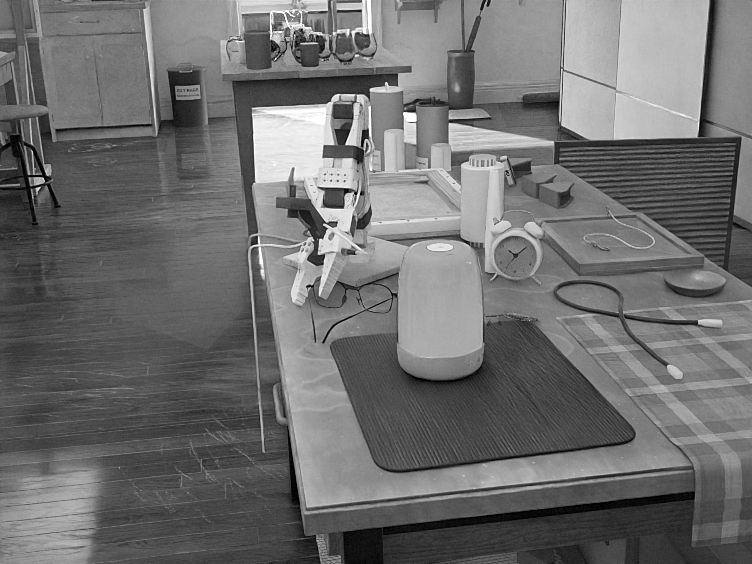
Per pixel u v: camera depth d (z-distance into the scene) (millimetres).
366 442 992
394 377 1132
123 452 2517
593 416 1028
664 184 3090
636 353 1187
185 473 2409
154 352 3132
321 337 1261
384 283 1454
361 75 4111
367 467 947
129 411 2738
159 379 2935
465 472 934
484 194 1564
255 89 4058
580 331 1257
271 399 2788
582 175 3070
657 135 4989
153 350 3147
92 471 2429
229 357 3079
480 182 1558
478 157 1577
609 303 1352
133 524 2203
